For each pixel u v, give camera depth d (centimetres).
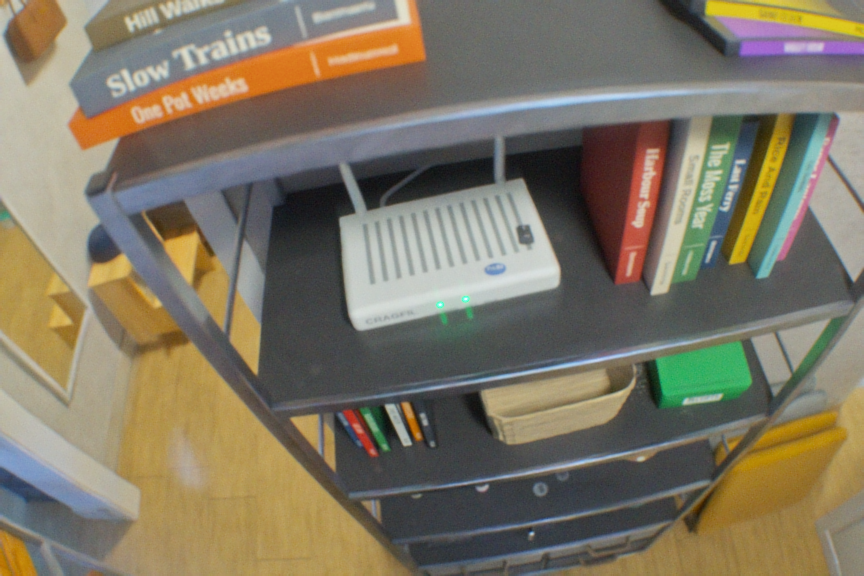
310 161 29.6
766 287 52.2
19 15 137.9
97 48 30.2
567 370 51.0
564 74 29.6
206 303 235.8
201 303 40.4
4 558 78.4
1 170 146.5
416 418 72.0
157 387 213.4
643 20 33.0
